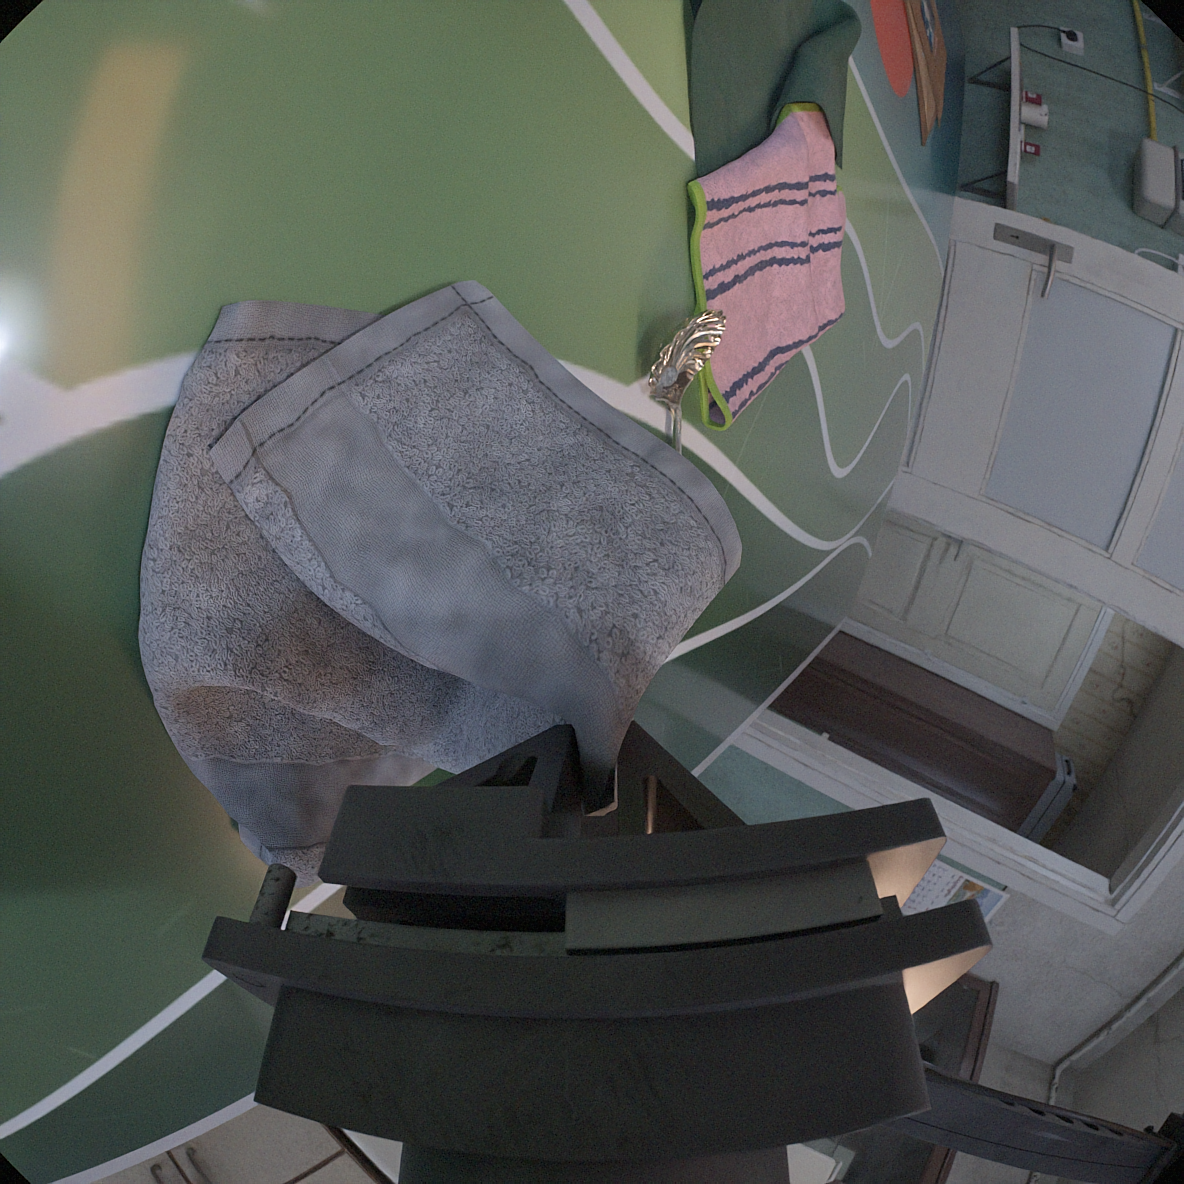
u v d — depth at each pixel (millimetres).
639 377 244
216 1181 460
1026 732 2670
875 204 413
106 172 65
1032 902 1258
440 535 122
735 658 533
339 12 79
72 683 103
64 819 106
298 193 103
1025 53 710
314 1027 52
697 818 100
